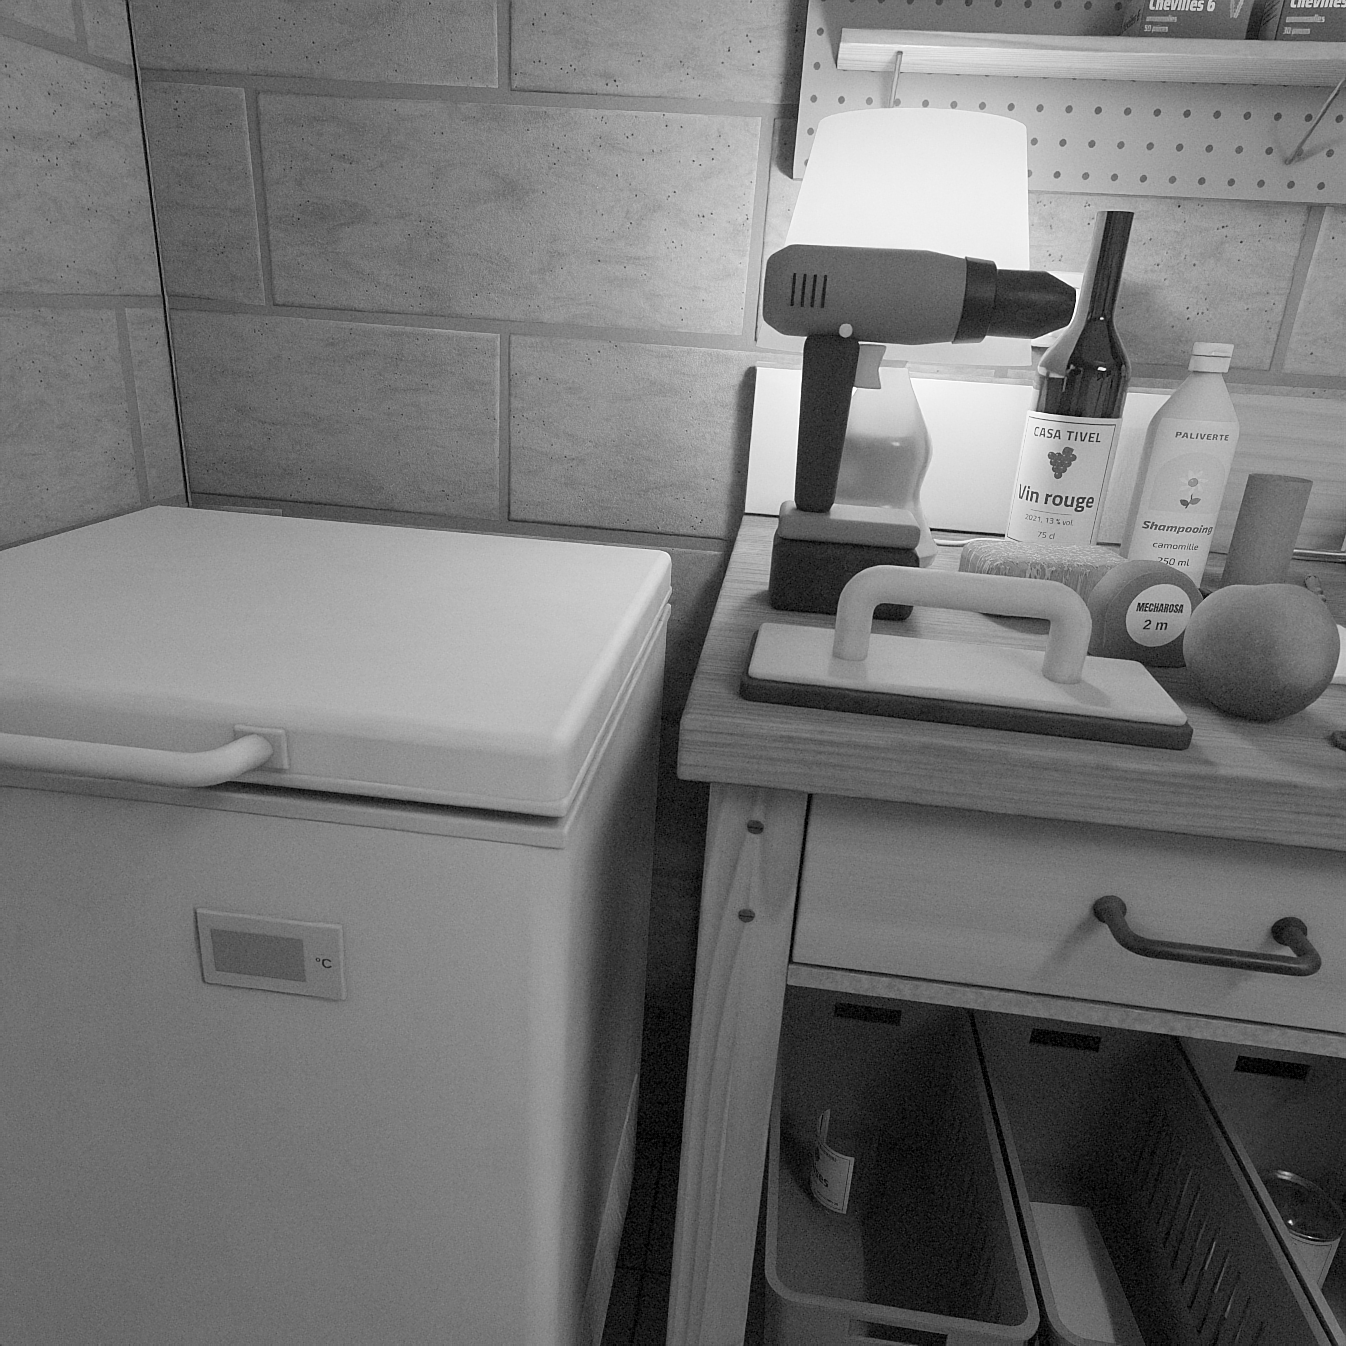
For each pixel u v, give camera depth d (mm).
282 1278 735
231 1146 696
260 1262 732
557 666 668
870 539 692
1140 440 972
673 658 1133
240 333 1064
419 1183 687
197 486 1129
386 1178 689
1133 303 953
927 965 589
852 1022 1129
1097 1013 589
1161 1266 1021
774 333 799
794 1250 1039
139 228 1012
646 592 863
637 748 875
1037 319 645
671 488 1066
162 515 1006
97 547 876
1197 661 563
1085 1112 1130
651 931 1263
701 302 999
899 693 537
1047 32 864
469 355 1043
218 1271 741
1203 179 887
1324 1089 1086
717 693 557
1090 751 513
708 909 594
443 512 1105
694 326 1008
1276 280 934
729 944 601
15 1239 754
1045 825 550
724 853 580
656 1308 1143
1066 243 943
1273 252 926
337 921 619
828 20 879
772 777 524
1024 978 584
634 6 918
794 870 578
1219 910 555
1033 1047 1112
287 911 621
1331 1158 1108
